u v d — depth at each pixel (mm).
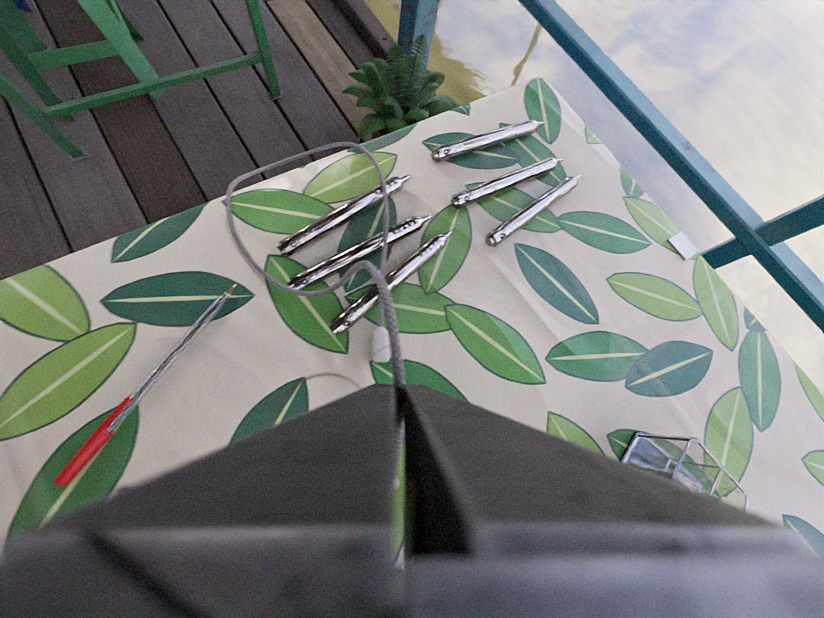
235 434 205
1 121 1020
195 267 233
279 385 218
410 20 972
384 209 254
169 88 1151
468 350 245
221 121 1142
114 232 967
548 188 306
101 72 1130
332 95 1254
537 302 266
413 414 64
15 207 945
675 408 256
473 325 251
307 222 258
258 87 1214
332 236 257
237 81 1208
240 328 225
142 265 228
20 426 189
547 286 273
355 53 1341
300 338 229
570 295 273
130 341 212
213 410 207
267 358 222
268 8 1364
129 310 218
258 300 233
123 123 1084
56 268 219
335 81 1278
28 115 870
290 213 258
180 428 201
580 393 248
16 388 195
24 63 911
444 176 292
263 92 1210
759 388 273
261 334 226
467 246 273
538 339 256
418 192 282
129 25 1148
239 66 1056
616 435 242
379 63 876
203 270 234
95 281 220
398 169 287
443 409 58
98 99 928
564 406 242
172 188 1037
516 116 329
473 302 258
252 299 233
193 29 1252
